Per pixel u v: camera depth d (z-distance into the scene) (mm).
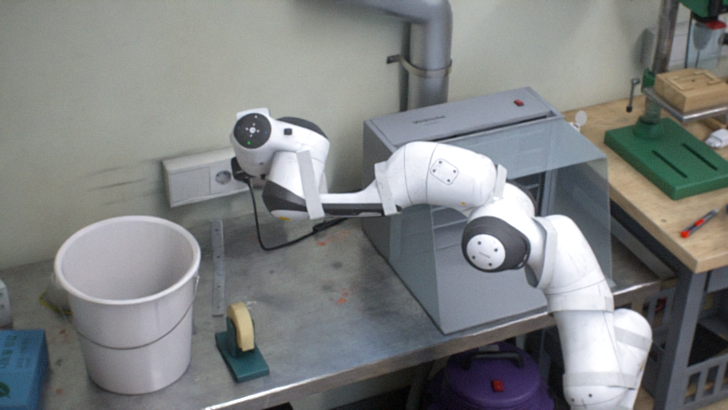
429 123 2697
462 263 2745
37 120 2554
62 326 2538
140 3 2516
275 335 2527
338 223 2886
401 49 2857
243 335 2379
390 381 3437
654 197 2827
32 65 2485
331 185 2979
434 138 2659
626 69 3199
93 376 2376
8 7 2400
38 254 2725
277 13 2666
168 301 2252
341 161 2954
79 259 2375
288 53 2731
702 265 2629
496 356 3002
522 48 3012
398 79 2899
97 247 2405
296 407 3330
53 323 2546
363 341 2516
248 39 2668
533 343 3531
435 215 2902
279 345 2500
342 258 2765
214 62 2662
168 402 2348
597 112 3174
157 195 2778
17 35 2438
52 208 2679
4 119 2521
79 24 2482
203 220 2870
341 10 2731
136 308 2219
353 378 2464
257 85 2740
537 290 2664
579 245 2077
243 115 2151
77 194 2688
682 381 2923
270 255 2770
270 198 2150
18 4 2406
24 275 2686
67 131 2597
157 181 2759
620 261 2777
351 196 2128
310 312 2595
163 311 2257
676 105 2782
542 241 2070
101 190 2708
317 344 2505
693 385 3225
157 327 2272
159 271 2464
